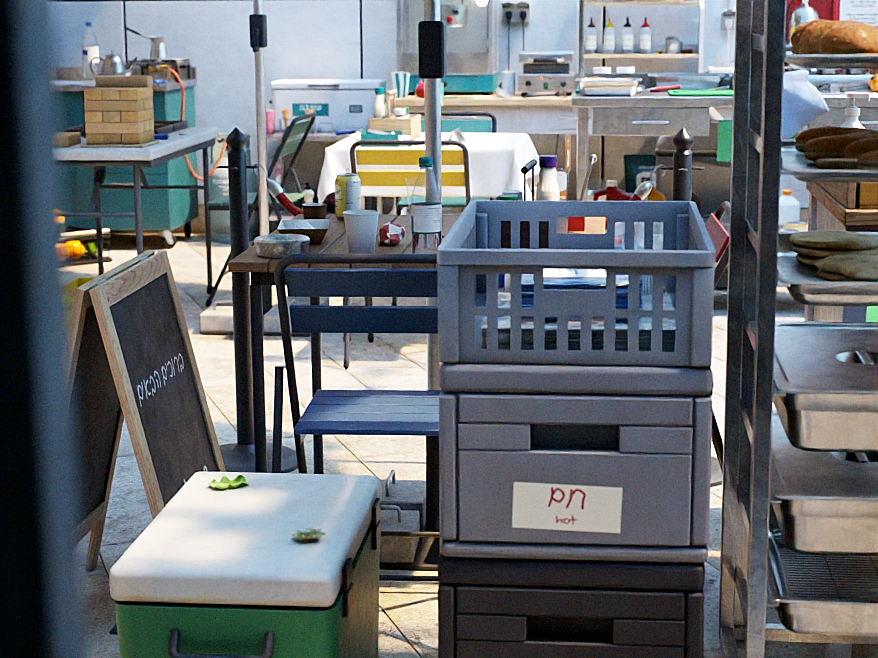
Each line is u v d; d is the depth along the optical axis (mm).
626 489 2396
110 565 3784
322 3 8899
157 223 8544
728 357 2889
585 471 2396
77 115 8473
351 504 2841
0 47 523
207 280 7306
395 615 3463
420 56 3701
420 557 3788
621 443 2382
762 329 2325
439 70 3702
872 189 2974
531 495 2410
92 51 8861
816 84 6799
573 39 8803
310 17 8921
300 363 5892
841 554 2424
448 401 2394
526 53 8309
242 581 2512
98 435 3527
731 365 2891
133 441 3178
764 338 2327
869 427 2374
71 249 8155
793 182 8837
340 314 3198
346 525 2727
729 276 2861
